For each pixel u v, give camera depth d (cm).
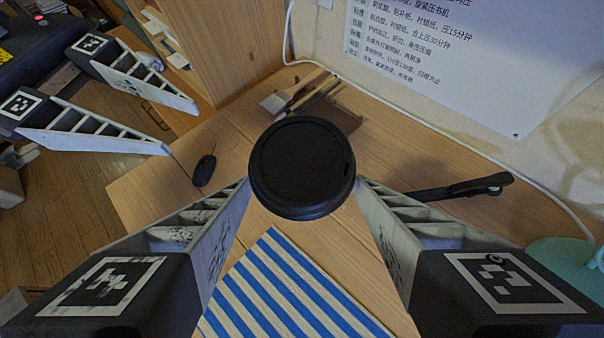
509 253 6.1
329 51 61.4
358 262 39.2
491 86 38.2
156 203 48.8
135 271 5.8
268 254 40.9
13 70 14.6
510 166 44.9
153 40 71.9
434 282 5.7
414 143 50.3
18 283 118.3
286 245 41.4
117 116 176.3
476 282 5.2
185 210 9.5
